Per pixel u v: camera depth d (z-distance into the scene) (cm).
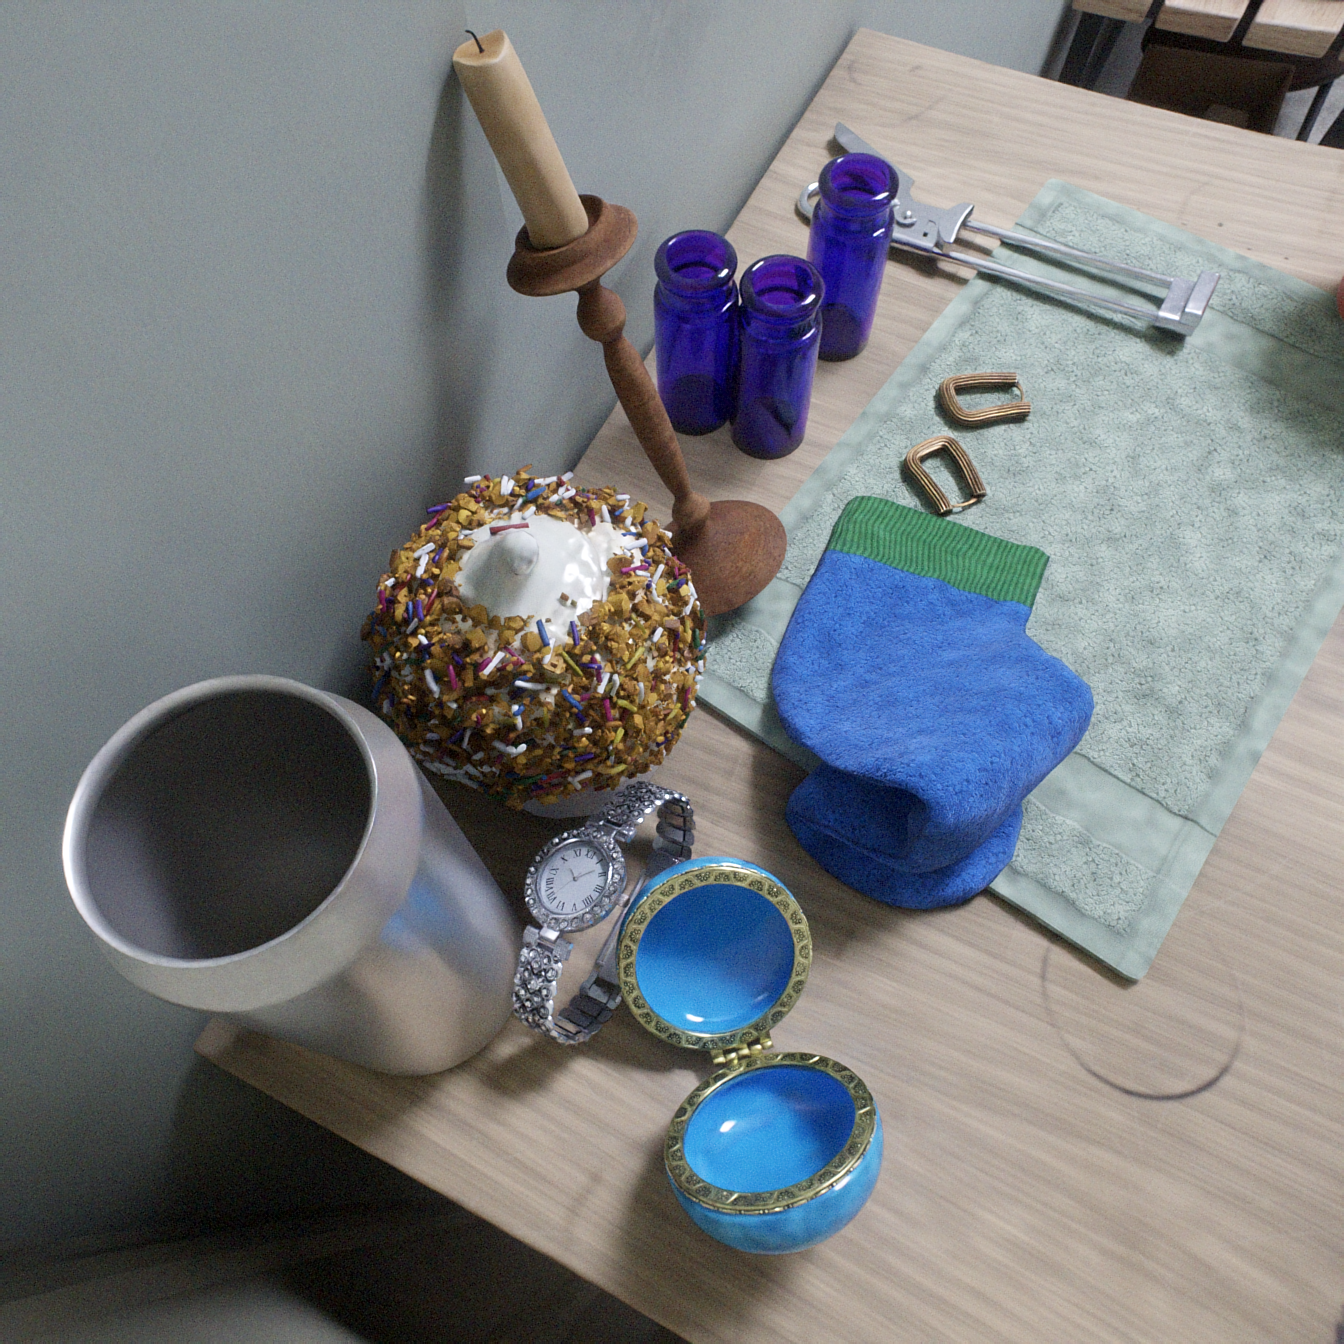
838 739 33.6
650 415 33.8
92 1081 29.8
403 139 25.5
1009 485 41.9
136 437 21.6
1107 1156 31.8
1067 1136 32.0
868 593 38.8
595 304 30.7
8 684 21.2
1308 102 184.5
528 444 39.0
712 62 40.6
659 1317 30.1
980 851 34.6
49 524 20.5
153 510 22.8
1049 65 145.4
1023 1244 30.8
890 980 34.0
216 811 25.0
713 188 46.1
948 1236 30.9
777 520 39.6
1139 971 33.6
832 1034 33.3
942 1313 30.1
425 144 26.4
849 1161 27.1
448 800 36.9
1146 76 160.9
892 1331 29.9
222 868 26.3
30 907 24.5
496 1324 49.4
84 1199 32.2
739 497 42.4
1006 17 97.7
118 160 18.8
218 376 23.0
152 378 21.3
